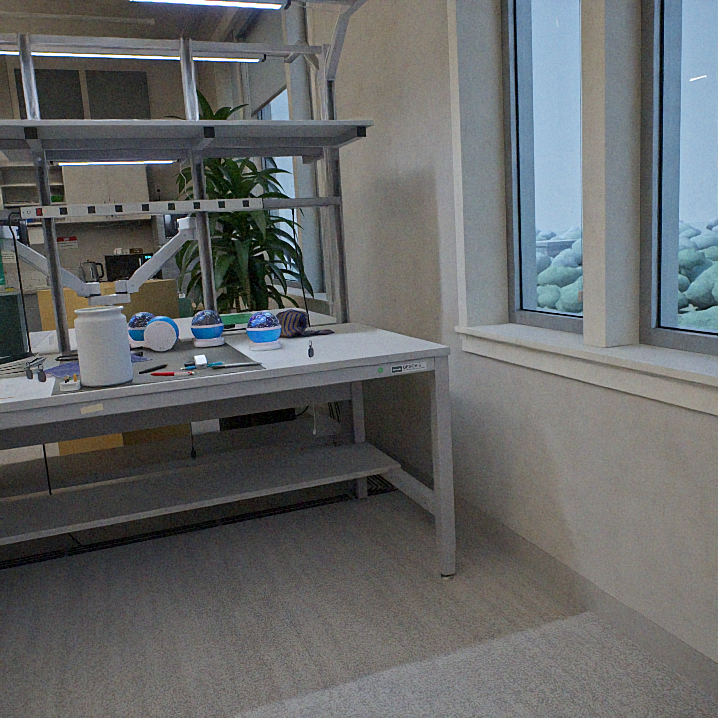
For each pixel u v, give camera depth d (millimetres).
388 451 3650
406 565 2578
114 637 2215
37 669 2068
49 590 2554
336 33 2770
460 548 2689
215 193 3992
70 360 2506
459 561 2584
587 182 2053
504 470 2593
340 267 3118
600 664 1930
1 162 6726
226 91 6694
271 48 2871
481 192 2641
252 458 3980
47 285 7241
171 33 7429
